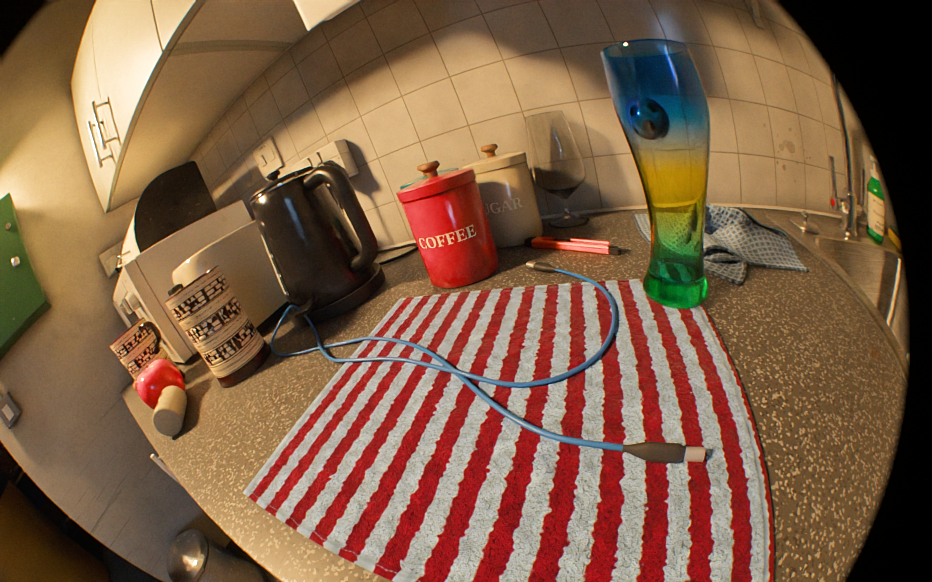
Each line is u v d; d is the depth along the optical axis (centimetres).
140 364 41.5
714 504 7.9
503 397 19.9
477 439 17.8
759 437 8.6
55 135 35.1
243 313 39.2
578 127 37.2
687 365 14.8
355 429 22.5
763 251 17.8
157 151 54.7
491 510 13.6
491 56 34.8
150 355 43.2
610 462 12.9
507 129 42.7
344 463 19.9
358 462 19.6
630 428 13.8
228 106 57.1
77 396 57.6
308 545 15.3
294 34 38.4
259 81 50.3
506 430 17.5
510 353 23.3
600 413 15.6
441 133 47.6
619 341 19.4
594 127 35.9
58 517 118.0
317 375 32.1
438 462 17.4
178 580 59.4
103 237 65.8
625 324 20.6
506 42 32.1
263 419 28.6
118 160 42.7
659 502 9.8
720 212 23.1
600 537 10.1
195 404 38.1
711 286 19.5
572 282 29.3
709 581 5.3
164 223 52.2
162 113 39.5
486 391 20.9
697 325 16.8
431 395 22.7
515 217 40.3
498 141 44.7
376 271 50.3
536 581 9.7
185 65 29.1
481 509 13.9
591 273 29.3
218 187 77.6
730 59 12.8
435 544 13.1
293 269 41.5
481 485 15.1
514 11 27.4
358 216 37.0
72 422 54.3
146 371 37.5
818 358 7.6
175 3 14.6
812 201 15.1
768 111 13.6
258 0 22.4
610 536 9.8
